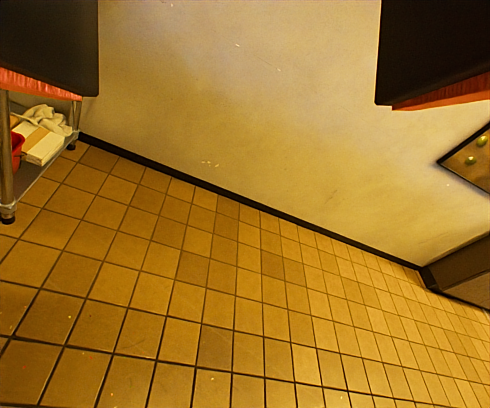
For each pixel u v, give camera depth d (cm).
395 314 182.8
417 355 167.3
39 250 104.0
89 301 101.2
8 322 86.6
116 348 95.9
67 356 88.2
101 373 89.6
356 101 129.0
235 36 110.8
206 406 97.6
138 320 105.1
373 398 132.9
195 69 120.3
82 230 117.0
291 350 128.4
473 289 208.2
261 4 103.0
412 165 154.9
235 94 127.9
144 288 113.9
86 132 144.4
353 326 157.4
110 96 130.0
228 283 135.2
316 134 142.1
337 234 200.6
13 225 105.3
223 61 117.7
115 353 95.0
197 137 145.0
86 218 121.3
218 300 126.7
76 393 83.6
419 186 166.0
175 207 150.3
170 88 126.6
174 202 152.3
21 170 107.8
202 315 118.6
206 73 121.4
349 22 106.4
